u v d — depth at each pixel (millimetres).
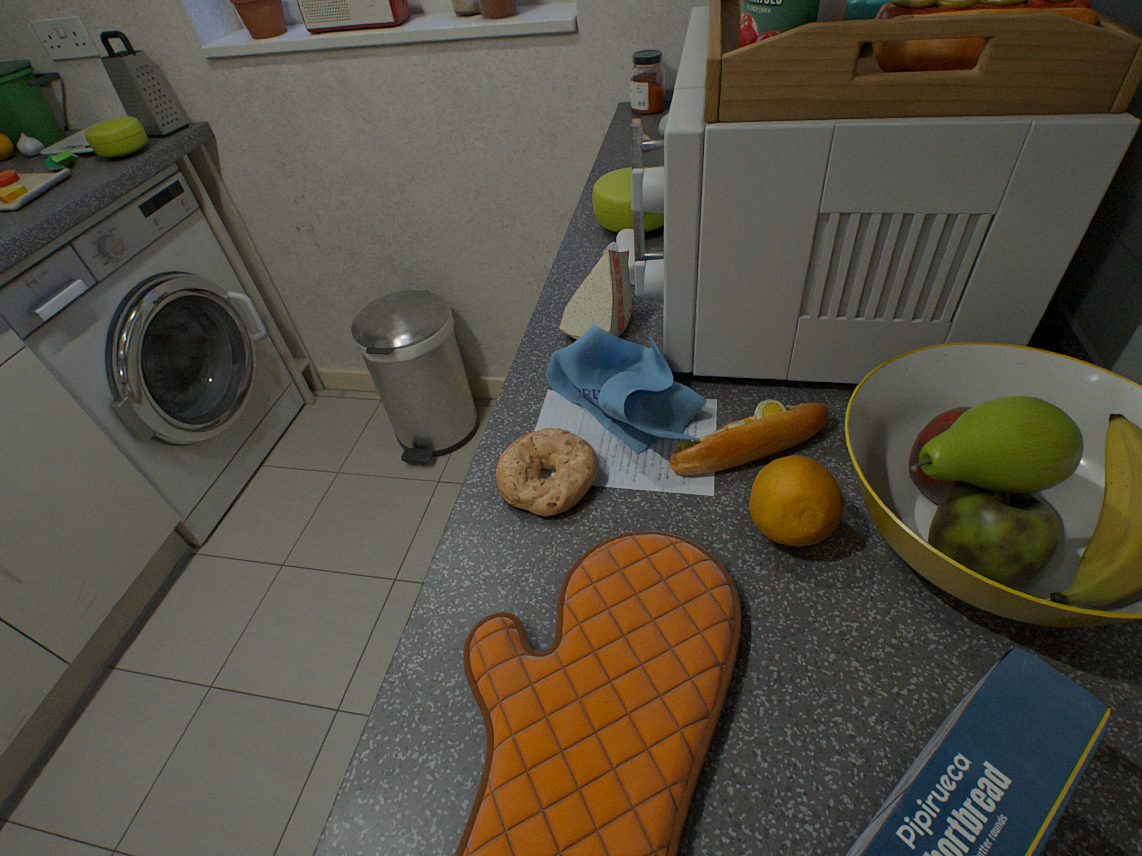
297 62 1386
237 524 1747
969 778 272
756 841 349
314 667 1412
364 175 1559
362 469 1860
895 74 420
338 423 2023
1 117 1455
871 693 401
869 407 490
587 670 403
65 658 1291
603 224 866
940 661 412
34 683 1229
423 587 492
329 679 1388
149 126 1453
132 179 1335
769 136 452
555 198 1509
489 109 1385
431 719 416
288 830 1173
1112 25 411
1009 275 492
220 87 1460
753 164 469
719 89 444
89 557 1334
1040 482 389
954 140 431
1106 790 348
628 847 330
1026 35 389
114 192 1295
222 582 1607
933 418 484
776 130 449
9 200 1214
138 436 1451
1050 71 400
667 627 419
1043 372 489
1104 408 467
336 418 2042
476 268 1698
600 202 845
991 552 397
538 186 1495
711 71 436
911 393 512
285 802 1209
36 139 1465
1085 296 632
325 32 1356
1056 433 380
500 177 1497
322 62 1377
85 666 1403
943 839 257
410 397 1696
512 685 400
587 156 1421
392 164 1524
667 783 352
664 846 334
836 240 503
